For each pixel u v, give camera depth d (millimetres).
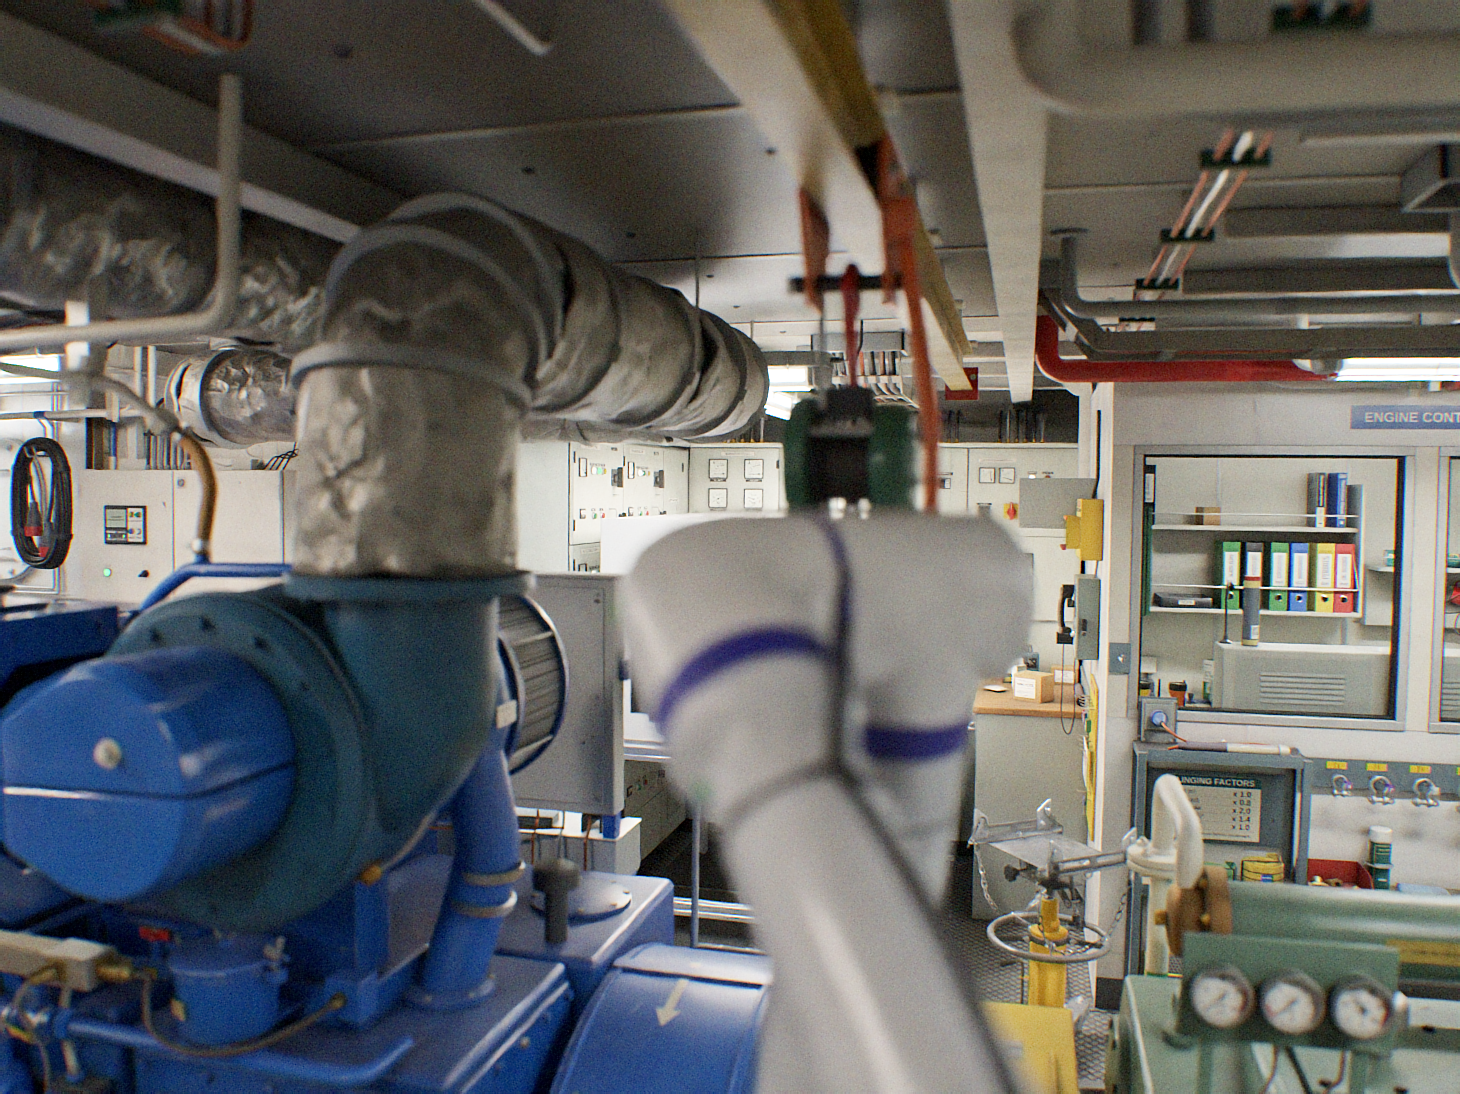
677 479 5466
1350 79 940
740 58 816
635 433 3222
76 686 1313
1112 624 3725
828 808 539
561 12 1264
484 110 1600
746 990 2017
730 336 2772
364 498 1440
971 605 713
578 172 1919
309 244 2231
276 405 3460
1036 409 5799
